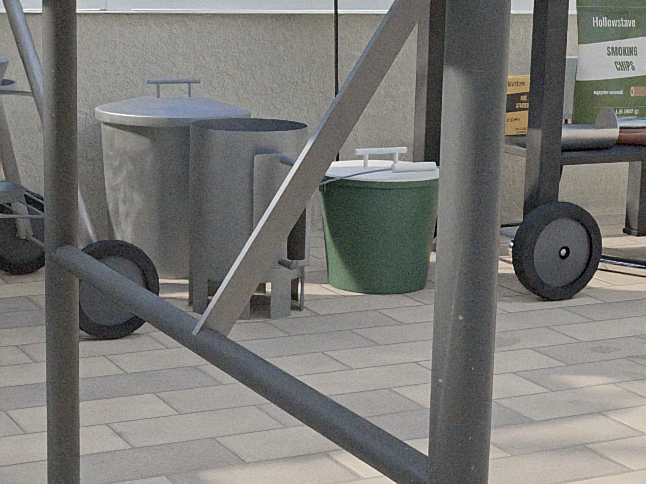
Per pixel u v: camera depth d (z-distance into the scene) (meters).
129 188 2.640
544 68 2.531
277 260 2.344
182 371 2.093
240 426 1.860
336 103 0.789
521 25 3.282
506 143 2.745
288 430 1.849
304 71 3.063
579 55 2.933
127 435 1.816
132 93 2.903
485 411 0.554
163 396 1.975
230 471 1.701
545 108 2.545
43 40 0.962
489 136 0.532
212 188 2.362
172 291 2.572
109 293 0.891
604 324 2.417
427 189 2.563
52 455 1.012
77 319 1.001
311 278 2.699
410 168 2.518
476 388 0.550
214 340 0.760
